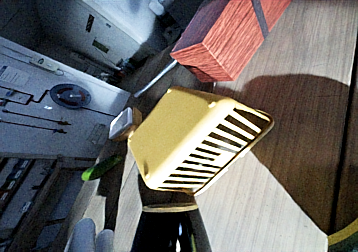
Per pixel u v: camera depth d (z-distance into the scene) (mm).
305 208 101
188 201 171
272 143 134
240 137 159
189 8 1096
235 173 146
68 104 1542
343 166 98
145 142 156
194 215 123
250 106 167
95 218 319
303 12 172
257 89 171
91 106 1773
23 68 1336
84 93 1633
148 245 103
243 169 142
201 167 133
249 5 152
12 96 1311
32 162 1463
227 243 125
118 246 224
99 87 1808
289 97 141
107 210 297
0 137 1292
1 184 1334
